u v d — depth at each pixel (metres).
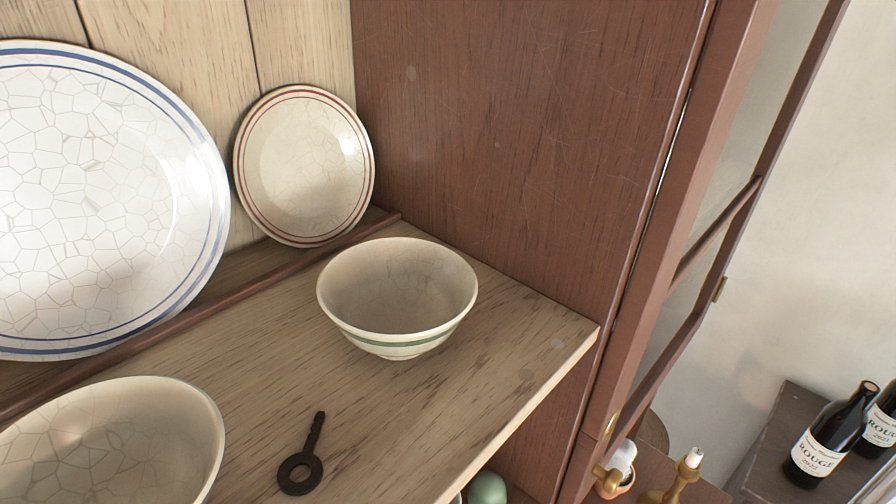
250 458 0.289
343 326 0.306
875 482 0.613
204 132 0.360
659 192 0.334
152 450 0.269
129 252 0.351
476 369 0.353
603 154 0.335
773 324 1.339
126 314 0.354
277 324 0.378
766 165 0.638
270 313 0.388
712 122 0.295
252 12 0.373
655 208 0.340
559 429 0.486
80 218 0.325
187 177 0.365
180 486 0.257
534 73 0.344
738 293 1.366
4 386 0.320
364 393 0.331
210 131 0.386
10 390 0.318
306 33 0.414
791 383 1.349
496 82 0.367
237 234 0.443
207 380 0.332
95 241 0.335
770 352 1.376
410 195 0.486
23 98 0.289
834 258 1.180
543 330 0.389
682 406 1.646
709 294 0.761
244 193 0.402
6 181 0.294
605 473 0.536
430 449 0.300
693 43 0.274
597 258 0.374
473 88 0.383
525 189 0.391
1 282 0.303
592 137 0.336
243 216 0.440
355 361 0.353
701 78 0.289
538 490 0.554
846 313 1.212
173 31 0.339
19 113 0.291
